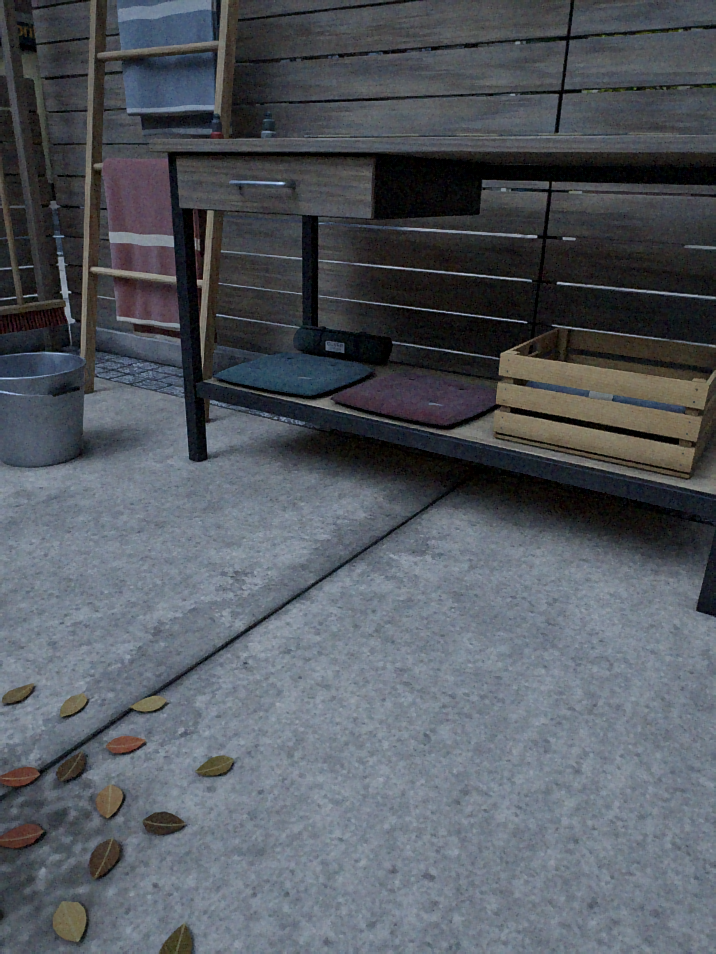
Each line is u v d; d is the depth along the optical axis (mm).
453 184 1796
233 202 1702
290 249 2603
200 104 2301
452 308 2327
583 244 2046
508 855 883
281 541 1636
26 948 761
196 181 1744
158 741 1046
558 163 1772
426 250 2315
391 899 825
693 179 1673
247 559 1555
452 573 1522
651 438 1470
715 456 1547
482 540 1668
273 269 2673
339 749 1041
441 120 2158
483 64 2044
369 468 2070
